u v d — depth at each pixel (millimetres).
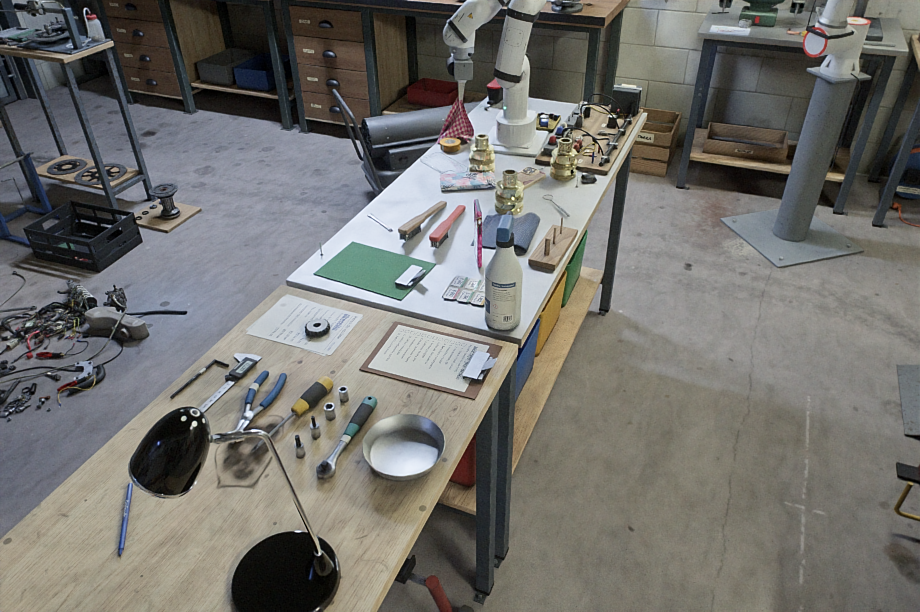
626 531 2092
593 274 2889
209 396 1356
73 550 1081
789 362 2694
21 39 3391
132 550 1080
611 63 4120
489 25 4360
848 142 3842
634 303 3022
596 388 2596
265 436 855
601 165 2119
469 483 1995
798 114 3930
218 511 1136
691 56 3988
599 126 2377
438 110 3590
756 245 3365
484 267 1708
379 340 1486
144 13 4624
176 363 2754
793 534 2073
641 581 1958
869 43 3145
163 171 4187
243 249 3444
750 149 3732
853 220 3567
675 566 1994
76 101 3310
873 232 3467
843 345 2770
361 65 4182
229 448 1245
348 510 1133
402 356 1437
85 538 1099
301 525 1111
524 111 2225
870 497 2176
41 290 3185
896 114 3676
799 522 2106
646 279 3169
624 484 2234
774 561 2001
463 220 1899
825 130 3056
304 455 1225
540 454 2341
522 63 2037
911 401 2489
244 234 3562
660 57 4058
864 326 2865
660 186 3912
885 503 2156
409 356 1436
